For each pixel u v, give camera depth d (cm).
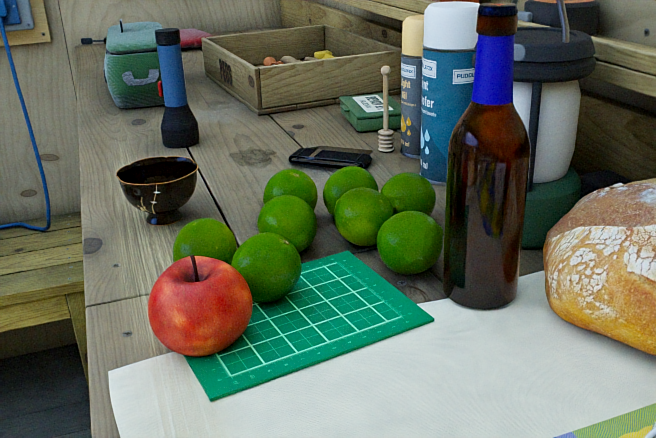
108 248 64.4
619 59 57.5
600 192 51.0
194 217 70.3
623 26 68.8
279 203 59.5
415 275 57.5
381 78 111.0
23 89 172.1
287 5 179.3
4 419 174.1
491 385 43.8
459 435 39.7
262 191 76.2
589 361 45.6
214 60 123.4
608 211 47.7
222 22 182.8
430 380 44.5
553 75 53.9
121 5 172.4
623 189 49.1
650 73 54.5
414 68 79.7
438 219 67.7
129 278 58.9
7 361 197.5
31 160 179.7
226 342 46.4
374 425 40.8
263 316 51.8
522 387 43.5
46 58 171.1
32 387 186.0
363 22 132.0
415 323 50.1
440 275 57.4
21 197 182.6
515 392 43.1
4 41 157.6
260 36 133.8
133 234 67.1
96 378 46.1
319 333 49.4
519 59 54.1
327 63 106.0
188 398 43.7
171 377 45.8
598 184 64.7
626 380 43.6
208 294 44.7
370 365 46.3
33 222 183.3
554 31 59.9
